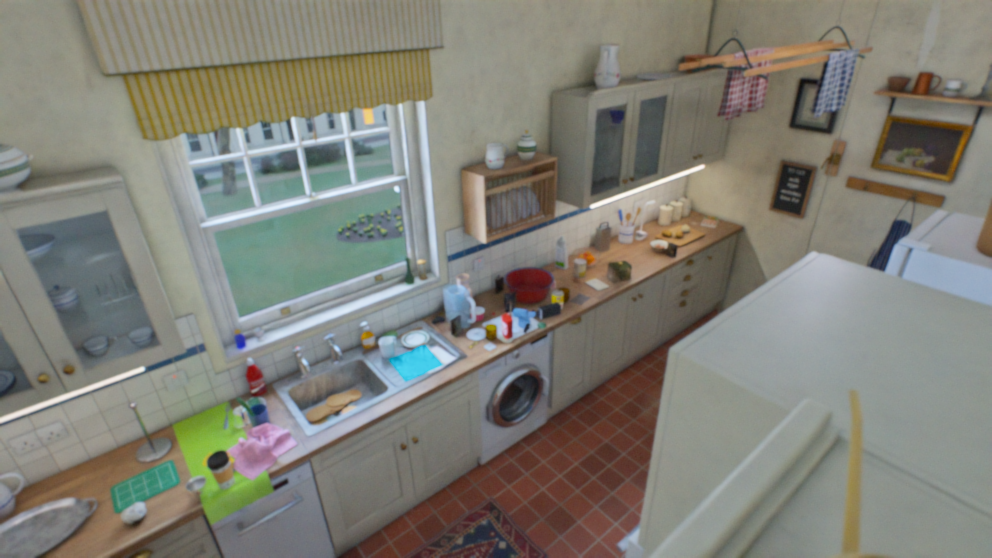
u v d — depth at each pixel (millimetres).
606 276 3790
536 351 3346
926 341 930
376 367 2904
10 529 2036
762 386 832
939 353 899
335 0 2248
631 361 4320
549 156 3313
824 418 711
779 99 4009
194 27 1962
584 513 3094
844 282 1122
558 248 3852
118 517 2081
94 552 1949
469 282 3494
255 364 2704
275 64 2240
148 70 1919
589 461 3438
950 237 2187
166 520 2065
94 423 2307
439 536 2964
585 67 3491
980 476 671
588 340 3645
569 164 3459
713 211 4742
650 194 4534
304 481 2446
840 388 824
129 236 1872
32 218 1681
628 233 4223
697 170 4735
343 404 2857
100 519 2074
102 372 1972
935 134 3340
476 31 2856
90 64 1880
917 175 3463
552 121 3454
